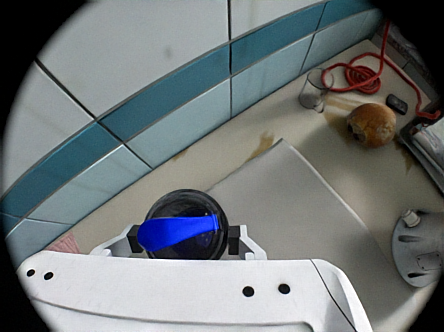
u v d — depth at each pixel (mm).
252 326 82
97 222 375
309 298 91
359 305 82
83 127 229
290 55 374
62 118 199
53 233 358
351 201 376
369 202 375
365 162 397
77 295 90
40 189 253
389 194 378
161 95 267
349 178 388
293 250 355
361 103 435
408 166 393
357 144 408
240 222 370
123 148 306
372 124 363
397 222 361
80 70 172
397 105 421
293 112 430
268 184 388
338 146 407
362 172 391
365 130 373
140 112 269
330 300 88
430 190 377
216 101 357
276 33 297
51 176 250
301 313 84
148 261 114
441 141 333
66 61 156
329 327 76
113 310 85
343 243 355
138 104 255
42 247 367
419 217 323
